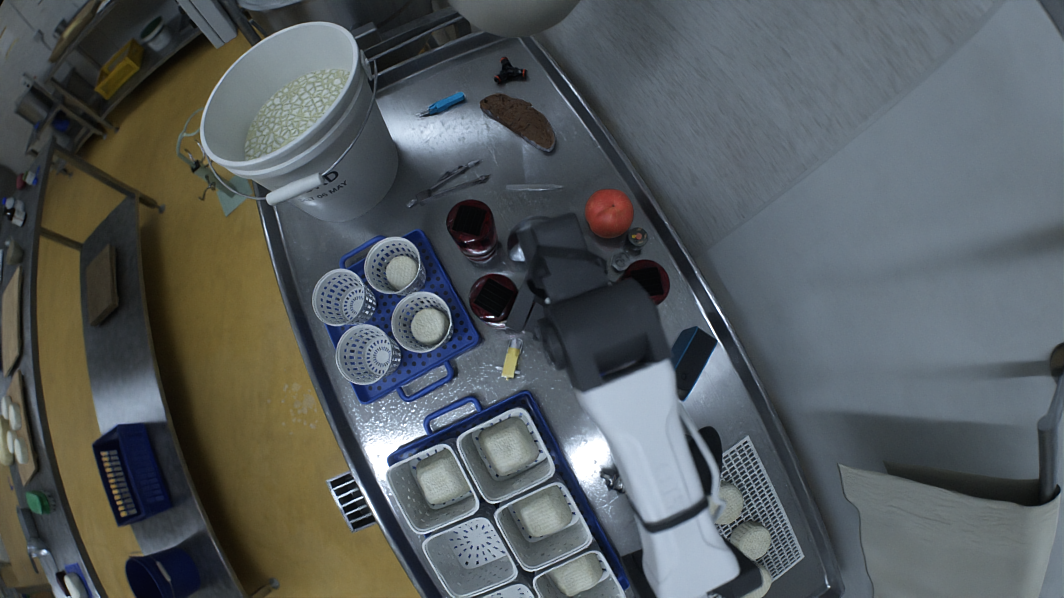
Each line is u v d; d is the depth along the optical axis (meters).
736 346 0.577
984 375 0.216
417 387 0.600
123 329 1.227
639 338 0.244
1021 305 0.162
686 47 0.425
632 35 0.507
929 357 0.285
